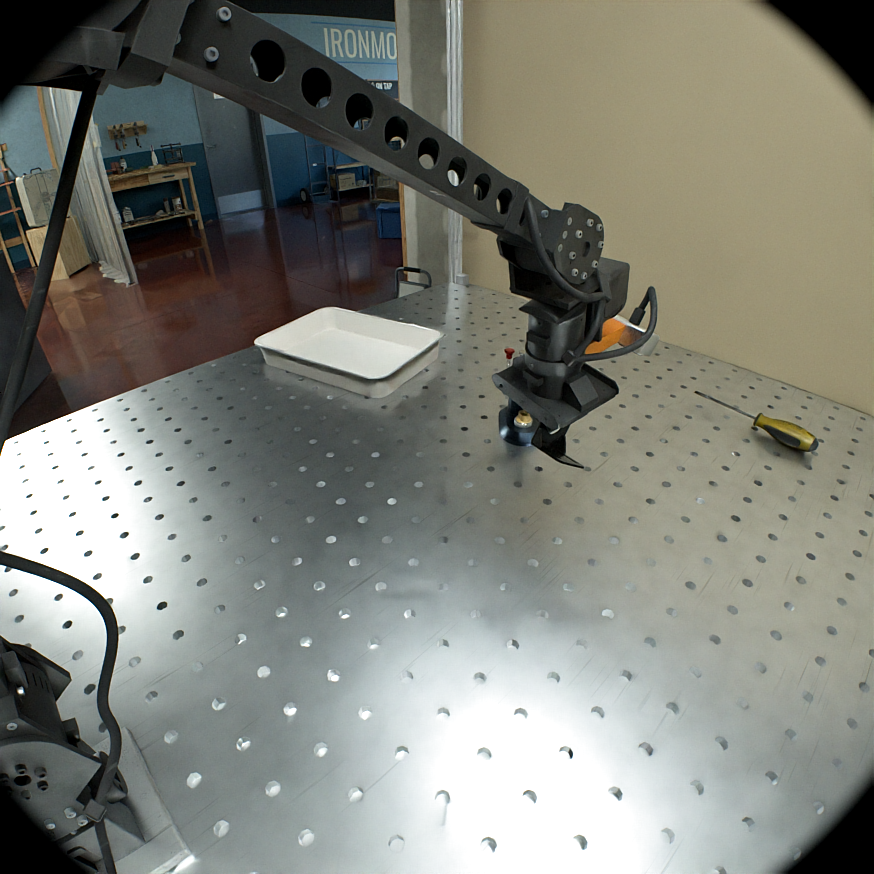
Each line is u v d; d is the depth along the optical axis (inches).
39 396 101.50
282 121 9.26
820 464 27.51
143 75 6.37
